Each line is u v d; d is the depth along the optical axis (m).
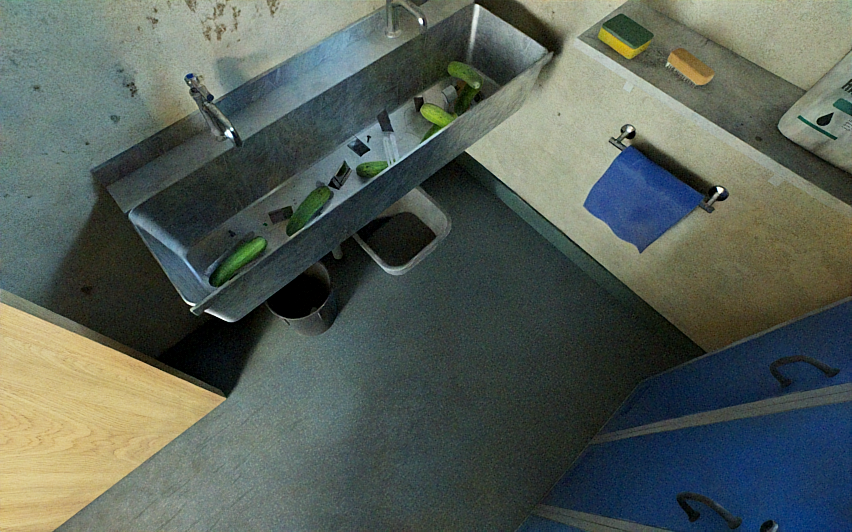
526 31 1.306
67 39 0.736
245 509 1.411
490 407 1.554
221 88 0.996
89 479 1.300
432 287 1.765
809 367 0.733
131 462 1.407
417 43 1.197
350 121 1.210
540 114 1.470
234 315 0.970
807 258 1.073
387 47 1.156
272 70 1.045
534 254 1.833
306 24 1.036
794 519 0.506
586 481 1.169
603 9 1.086
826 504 0.488
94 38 0.761
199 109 0.936
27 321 0.754
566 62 1.264
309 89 1.085
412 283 1.774
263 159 1.085
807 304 1.146
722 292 1.332
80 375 0.944
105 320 1.240
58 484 1.203
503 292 1.755
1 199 0.835
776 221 1.076
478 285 1.769
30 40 0.704
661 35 0.950
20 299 0.751
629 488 0.919
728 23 0.905
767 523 0.528
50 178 0.870
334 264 1.813
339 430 1.520
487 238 1.868
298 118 1.080
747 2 0.861
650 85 0.884
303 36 1.054
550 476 1.453
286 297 1.673
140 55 0.830
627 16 0.980
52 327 0.800
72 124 0.830
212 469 1.464
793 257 1.098
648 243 1.329
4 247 0.901
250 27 0.944
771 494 0.567
